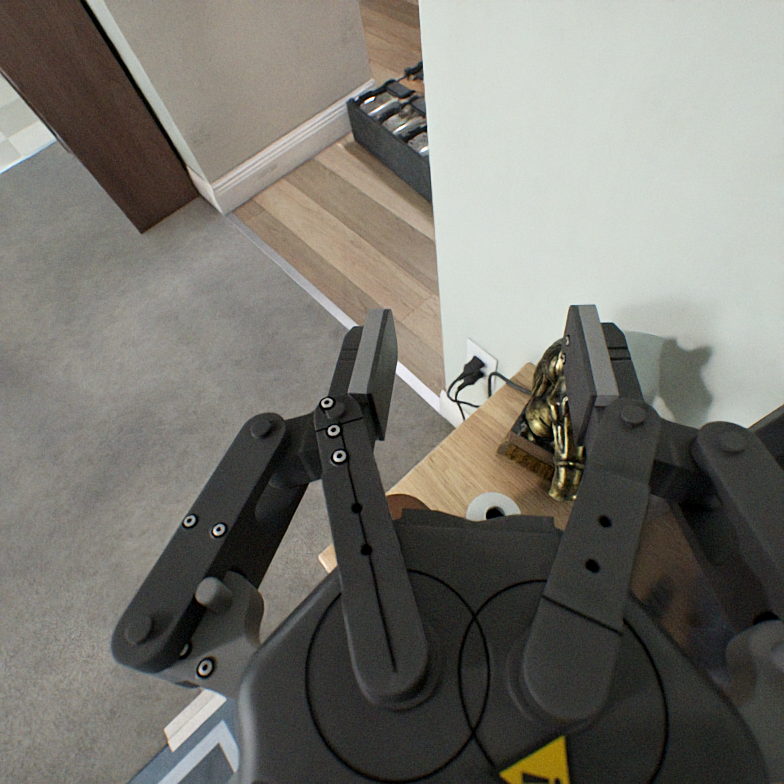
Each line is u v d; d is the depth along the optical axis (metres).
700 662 0.380
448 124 0.494
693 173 0.332
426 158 1.501
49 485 1.319
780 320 0.355
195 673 0.087
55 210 1.910
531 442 0.520
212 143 1.558
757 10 0.251
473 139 0.481
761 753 0.067
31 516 1.282
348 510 0.092
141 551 1.192
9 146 2.186
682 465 0.099
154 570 0.094
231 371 1.413
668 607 0.357
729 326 0.393
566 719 0.063
